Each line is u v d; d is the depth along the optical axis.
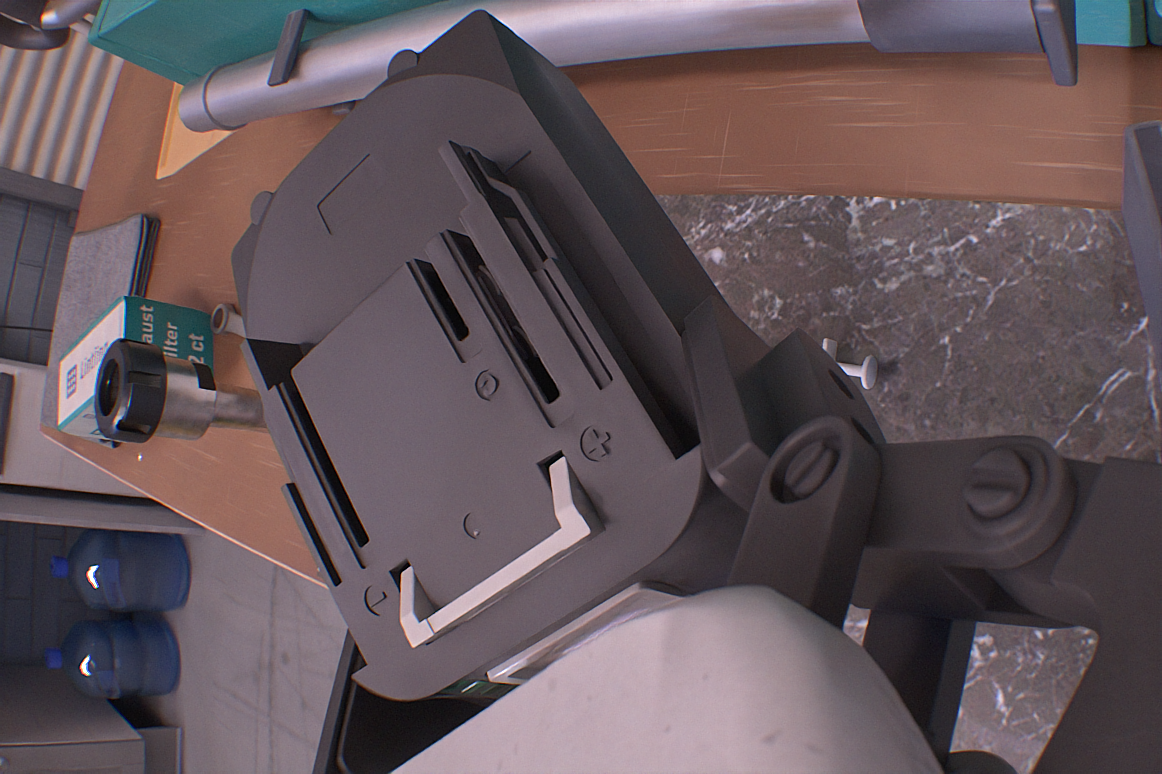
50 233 2.198
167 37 0.405
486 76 0.142
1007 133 0.297
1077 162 0.280
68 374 0.586
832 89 0.342
